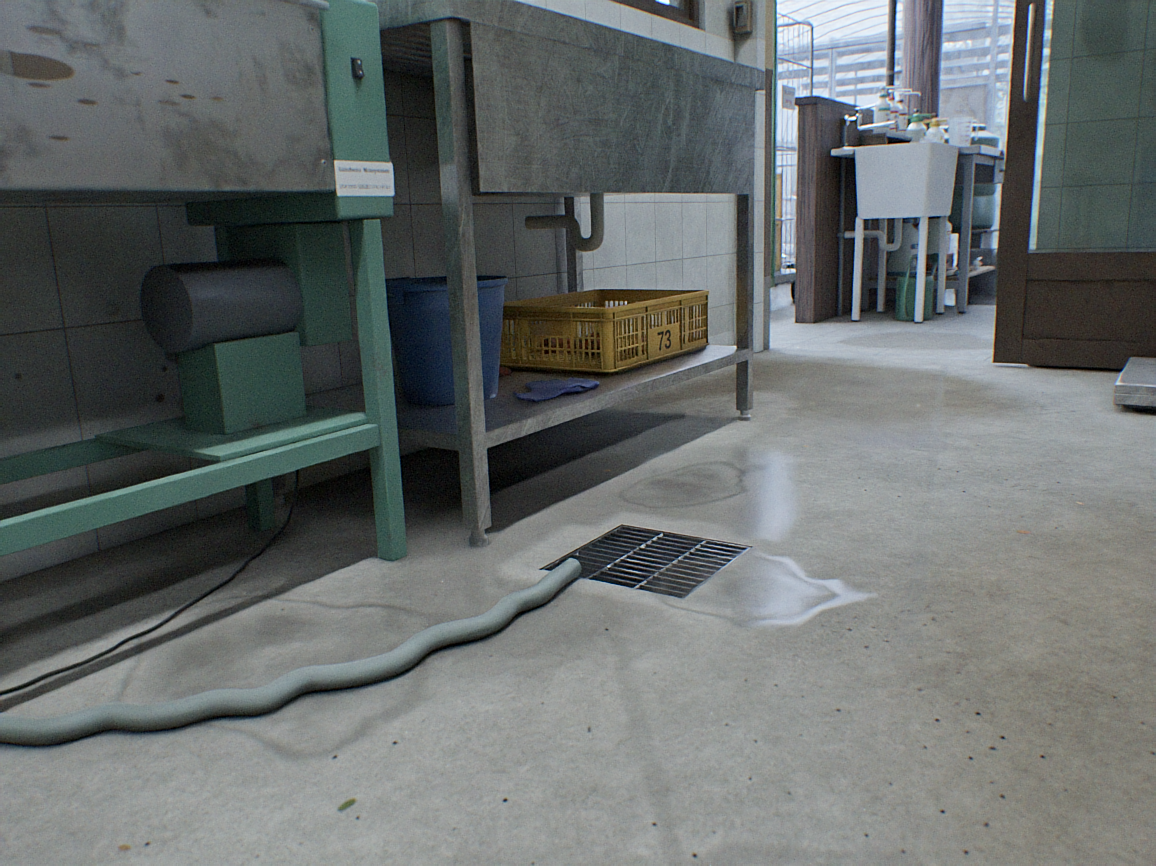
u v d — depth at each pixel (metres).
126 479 1.710
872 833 0.842
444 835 0.862
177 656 1.245
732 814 0.877
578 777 0.944
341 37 1.378
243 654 1.249
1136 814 0.854
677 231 3.369
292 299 1.502
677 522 1.725
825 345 3.964
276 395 1.512
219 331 1.410
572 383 1.934
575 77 1.700
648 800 0.902
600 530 1.696
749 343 2.503
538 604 1.356
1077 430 2.313
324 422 1.509
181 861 0.839
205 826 0.888
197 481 1.256
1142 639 1.195
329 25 1.358
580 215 2.738
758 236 3.736
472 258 1.535
